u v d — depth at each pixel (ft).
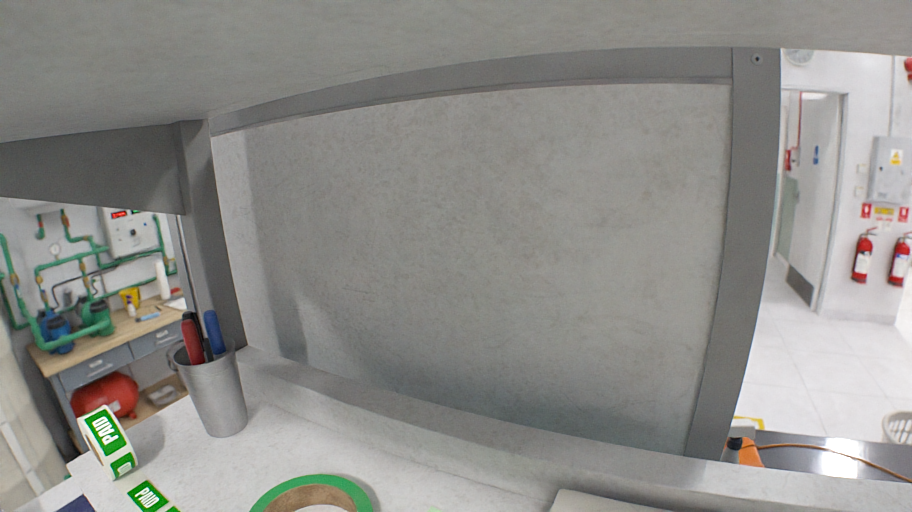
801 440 2.779
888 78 7.771
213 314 1.298
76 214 6.508
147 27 0.404
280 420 1.446
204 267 1.525
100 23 0.350
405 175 1.332
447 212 1.300
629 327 1.129
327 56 0.748
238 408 1.356
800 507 0.713
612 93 0.976
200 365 1.215
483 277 1.306
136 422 6.774
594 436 1.278
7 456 4.010
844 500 0.687
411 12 0.528
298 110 1.451
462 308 1.375
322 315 1.715
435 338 1.464
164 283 7.876
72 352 5.517
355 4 0.472
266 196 1.681
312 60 0.765
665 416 1.144
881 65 7.773
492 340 1.356
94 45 0.408
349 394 1.359
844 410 6.429
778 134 0.798
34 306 5.865
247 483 1.127
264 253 1.792
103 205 1.181
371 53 0.767
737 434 2.107
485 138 1.172
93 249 6.172
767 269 14.914
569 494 0.946
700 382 1.067
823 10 0.393
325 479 1.062
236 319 1.681
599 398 1.233
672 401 1.122
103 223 6.895
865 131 8.513
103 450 0.994
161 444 1.271
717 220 0.941
